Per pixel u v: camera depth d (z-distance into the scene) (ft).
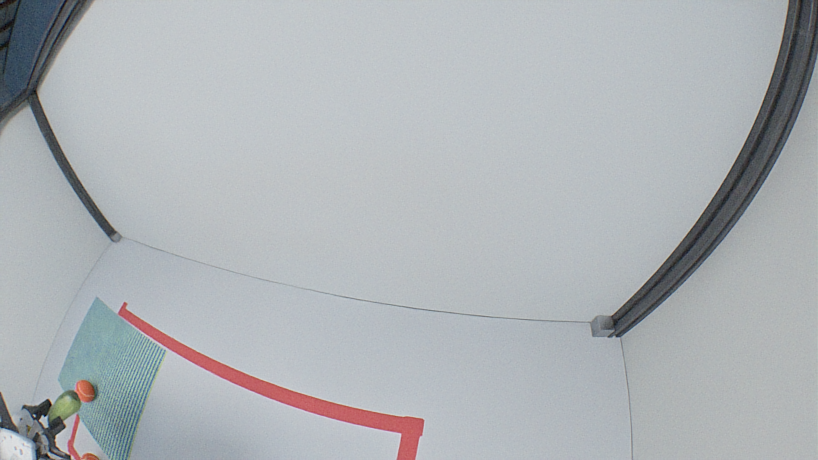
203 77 0.804
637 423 1.064
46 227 1.188
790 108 0.262
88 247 1.875
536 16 0.562
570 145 0.827
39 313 0.974
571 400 1.319
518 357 1.561
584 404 1.285
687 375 0.823
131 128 1.020
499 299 1.595
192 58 0.738
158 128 1.011
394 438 1.246
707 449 0.473
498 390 1.423
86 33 0.500
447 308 1.770
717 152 0.635
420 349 1.632
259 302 1.844
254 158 1.094
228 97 0.873
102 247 2.116
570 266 1.276
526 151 0.883
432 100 0.814
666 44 0.477
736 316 0.611
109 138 1.094
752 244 0.576
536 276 1.377
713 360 0.680
